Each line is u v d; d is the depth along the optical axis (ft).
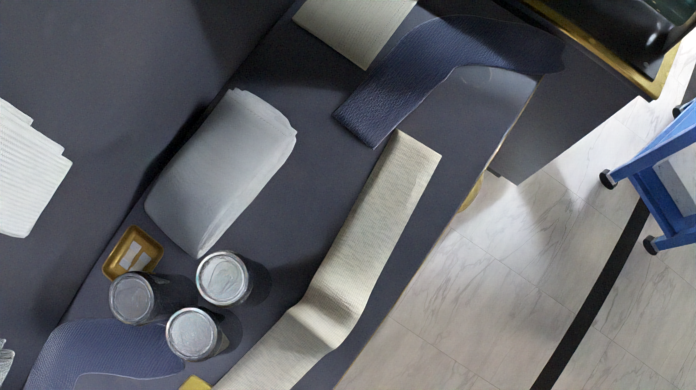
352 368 5.289
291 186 2.592
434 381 5.260
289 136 2.571
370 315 2.486
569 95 3.292
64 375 2.413
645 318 5.336
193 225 2.386
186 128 2.602
